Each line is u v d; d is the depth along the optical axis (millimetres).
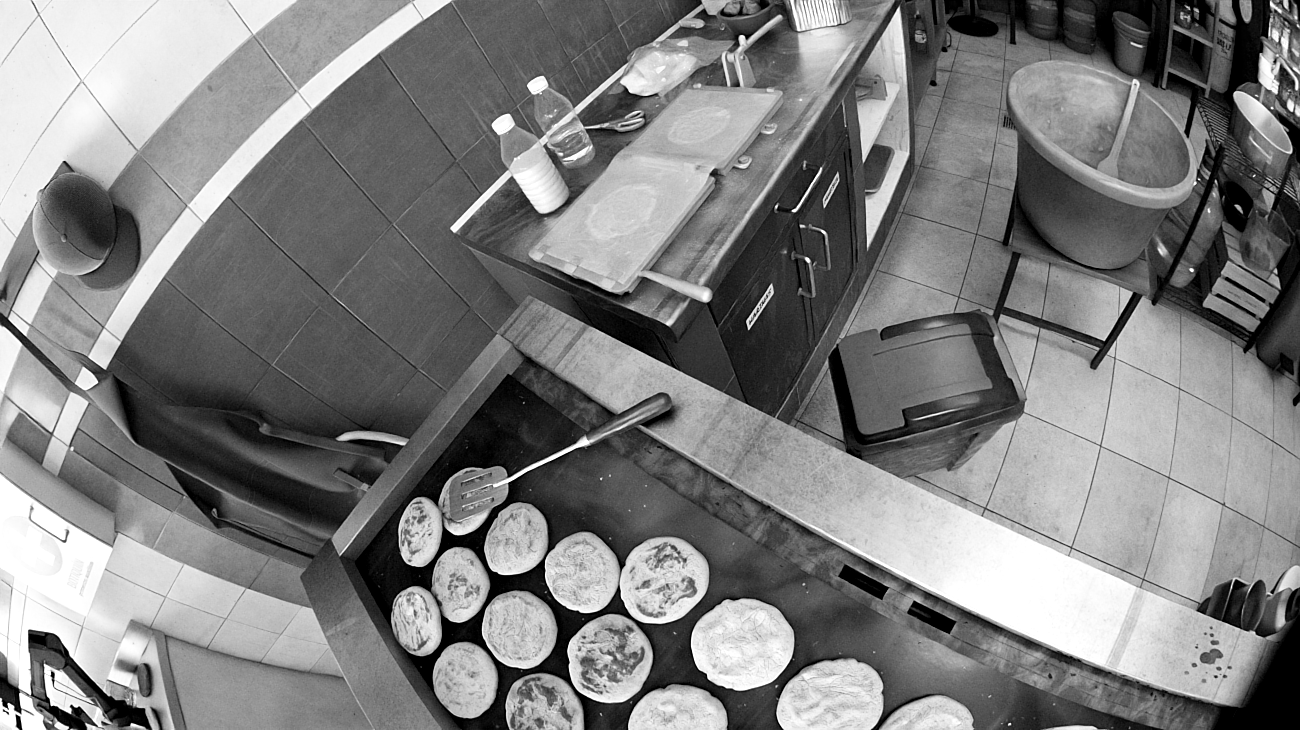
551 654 438
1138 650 132
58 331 479
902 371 839
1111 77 670
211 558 810
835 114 971
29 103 319
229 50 608
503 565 518
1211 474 471
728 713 333
